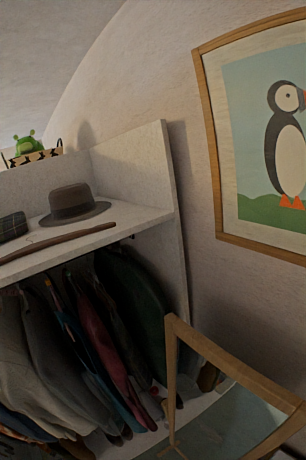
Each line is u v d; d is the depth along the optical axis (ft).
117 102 2.129
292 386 1.274
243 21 0.717
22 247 1.550
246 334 1.669
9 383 1.259
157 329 2.072
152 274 2.553
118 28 1.550
